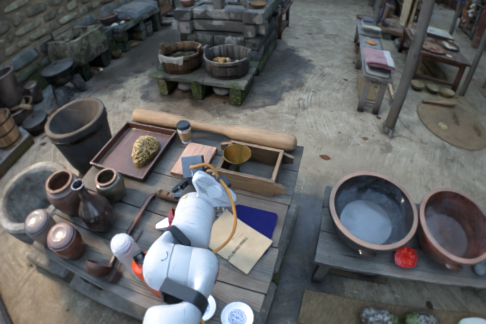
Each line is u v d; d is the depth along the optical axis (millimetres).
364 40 2774
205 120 2395
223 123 2358
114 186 977
